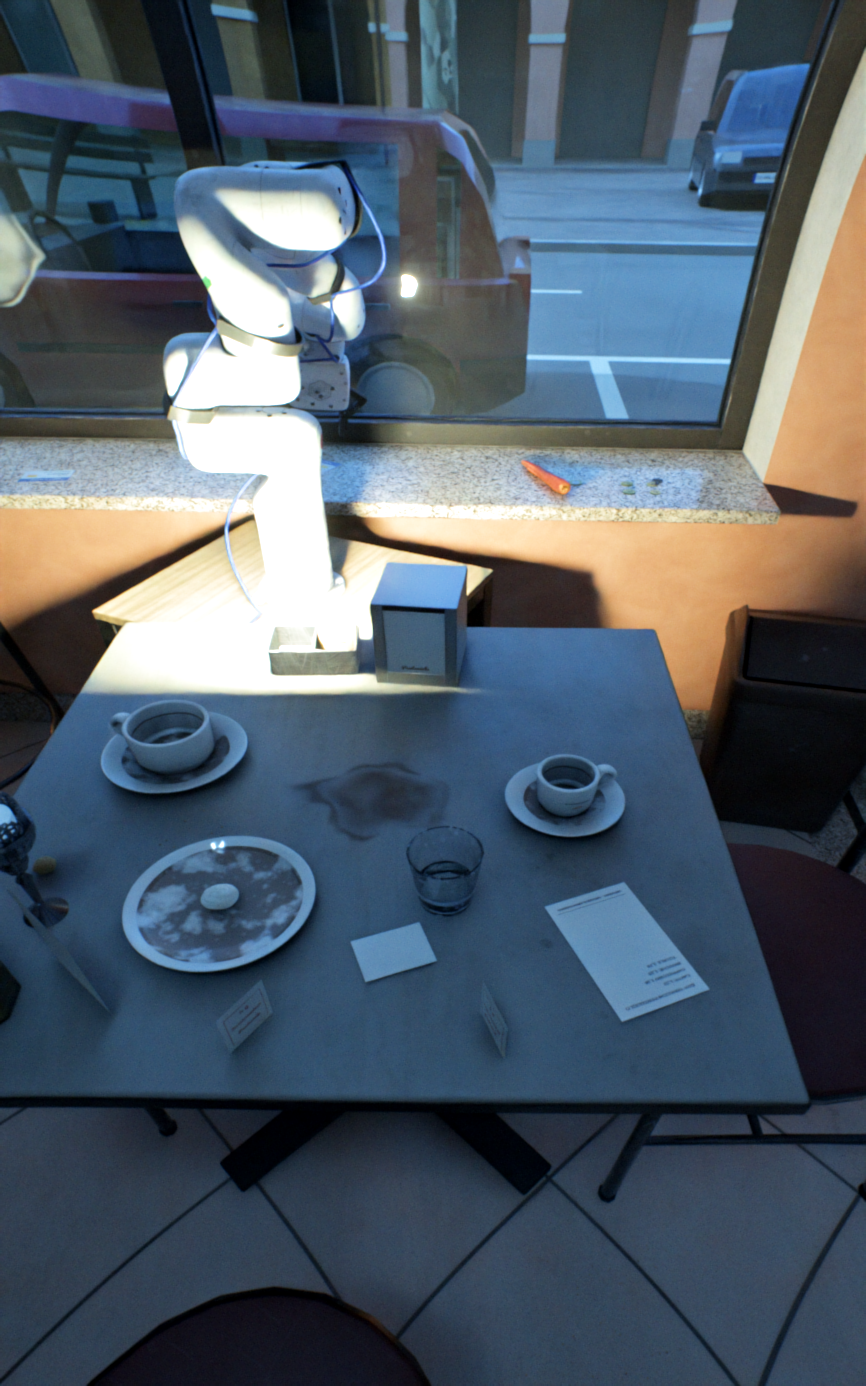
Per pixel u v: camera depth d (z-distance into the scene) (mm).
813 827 1743
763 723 1545
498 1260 1117
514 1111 615
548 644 1097
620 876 775
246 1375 696
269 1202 1172
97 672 1035
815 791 1658
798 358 1368
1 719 2039
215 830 819
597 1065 626
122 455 1606
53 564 1714
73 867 779
